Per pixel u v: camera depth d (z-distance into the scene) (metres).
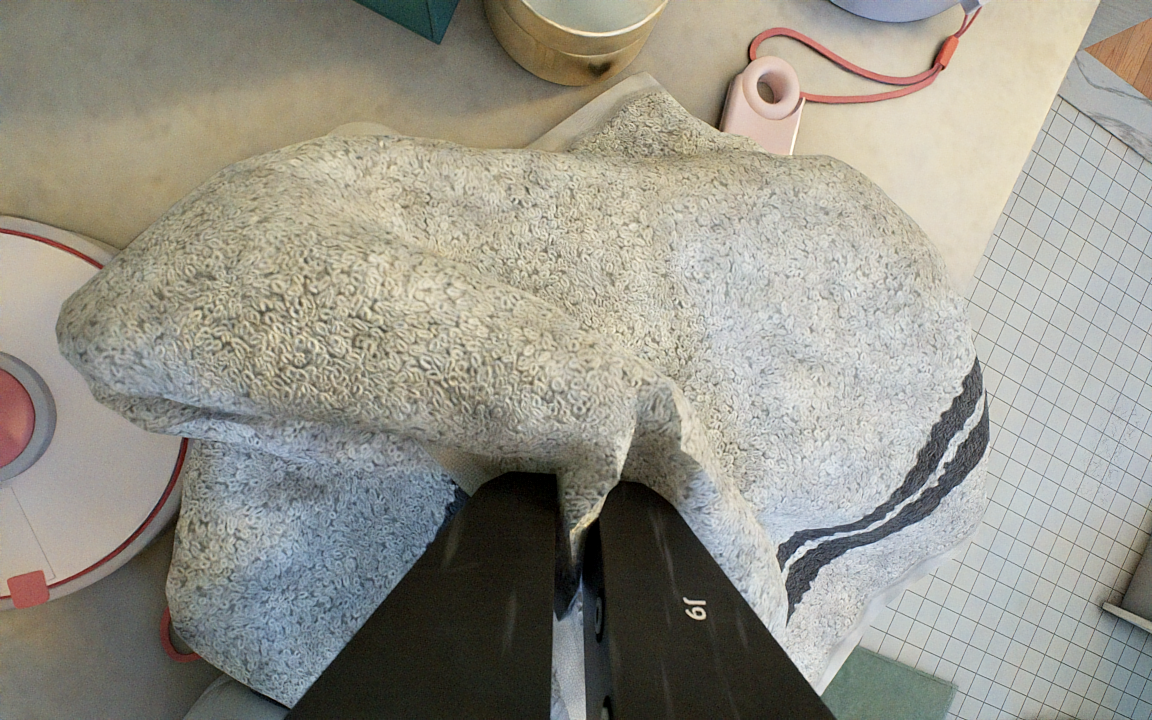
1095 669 1.282
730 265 0.138
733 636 0.083
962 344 0.150
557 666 0.132
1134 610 1.260
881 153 0.192
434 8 0.146
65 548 0.138
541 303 0.092
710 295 0.138
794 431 0.145
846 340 0.145
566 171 0.132
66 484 0.137
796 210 0.142
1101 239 1.235
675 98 0.178
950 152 0.197
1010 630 1.234
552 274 0.131
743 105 0.173
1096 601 1.274
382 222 0.116
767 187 0.143
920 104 0.194
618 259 0.133
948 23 0.195
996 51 0.199
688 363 0.141
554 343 0.086
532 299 0.092
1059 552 1.249
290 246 0.090
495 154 0.132
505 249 0.129
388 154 0.120
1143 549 1.293
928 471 0.158
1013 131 0.202
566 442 0.093
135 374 0.091
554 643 0.133
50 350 0.136
